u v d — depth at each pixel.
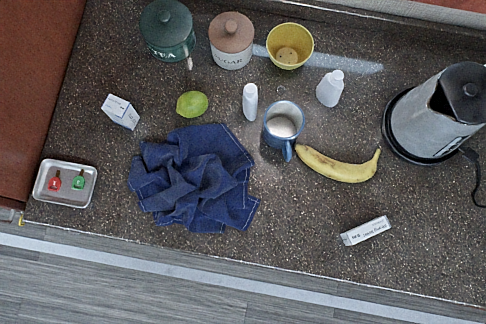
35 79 0.884
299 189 0.955
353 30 1.036
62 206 0.936
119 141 0.968
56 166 0.949
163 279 1.788
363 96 1.002
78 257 1.797
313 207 0.948
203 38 1.023
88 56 1.007
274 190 0.953
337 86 0.888
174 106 0.987
